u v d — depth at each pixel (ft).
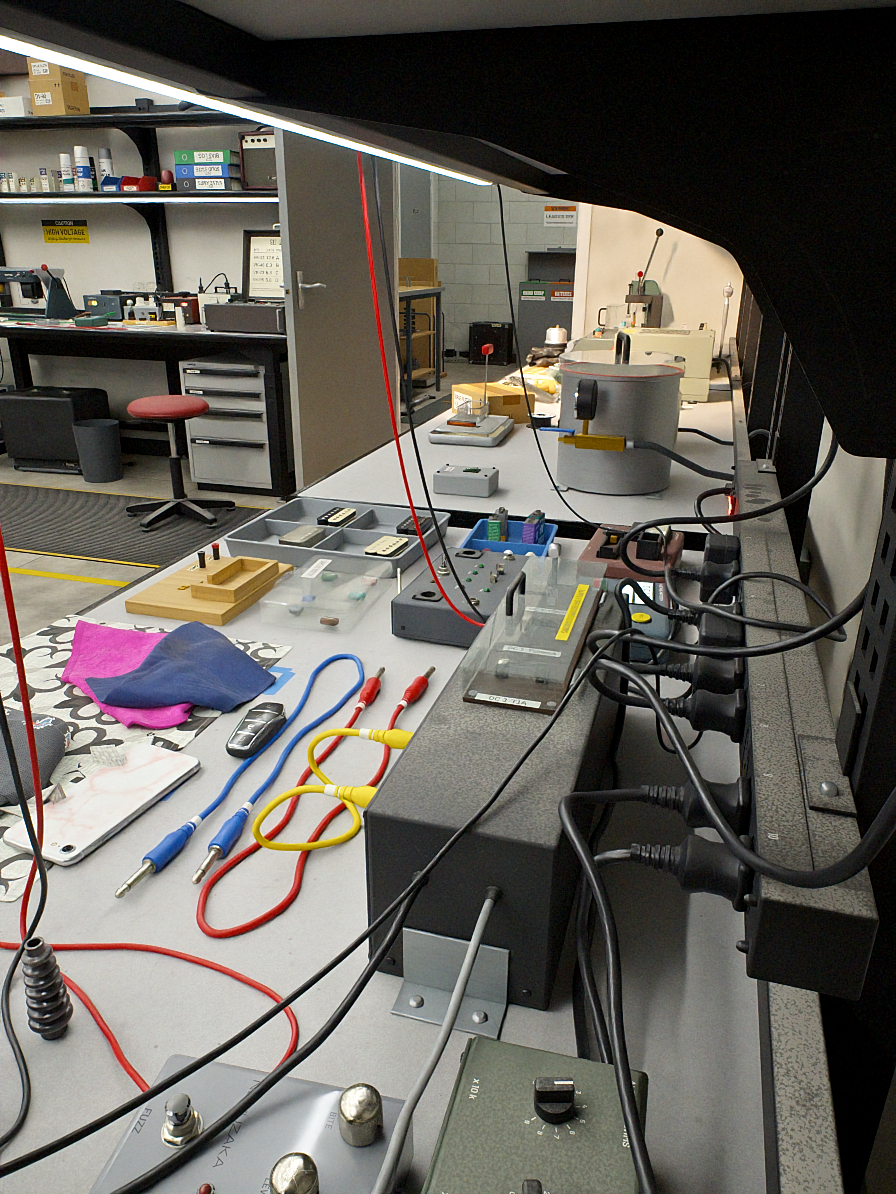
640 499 4.757
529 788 1.546
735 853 1.265
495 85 1.248
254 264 13.966
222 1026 1.503
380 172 13.421
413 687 2.581
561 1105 1.162
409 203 27.919
